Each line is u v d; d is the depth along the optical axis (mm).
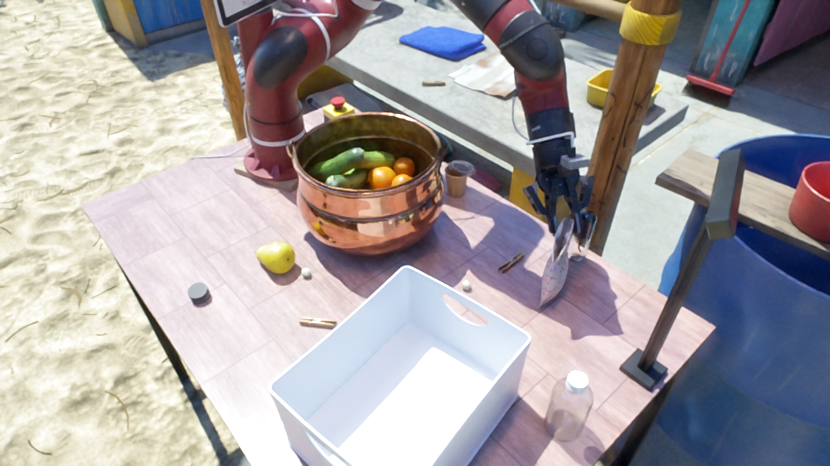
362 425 869
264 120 1278
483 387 918
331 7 1231
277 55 1150
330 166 1152
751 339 1019
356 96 2495
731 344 1063
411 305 990
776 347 986
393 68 1742
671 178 1090
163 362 1857
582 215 1081
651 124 1460
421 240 1214
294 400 824
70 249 2299
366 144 1292
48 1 4677
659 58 966
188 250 1199
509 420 883
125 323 1990
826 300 876
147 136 2977
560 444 852
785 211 1007
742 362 1057
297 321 1044
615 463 1355
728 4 3127
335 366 879
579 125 1461
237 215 1289
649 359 912
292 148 1130
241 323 1042
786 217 994
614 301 1072
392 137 1264
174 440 1644
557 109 964
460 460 784
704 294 1096
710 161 1133
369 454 833
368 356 959
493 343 891
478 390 914
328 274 1138
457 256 1174
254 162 1387
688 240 1161
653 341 891
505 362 896
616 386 928
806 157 1269
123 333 1956
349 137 1261
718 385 1129
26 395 1770
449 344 982
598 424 876
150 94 3333
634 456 1355
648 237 2300
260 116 1271
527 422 880
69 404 1740
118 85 3446
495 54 1800
